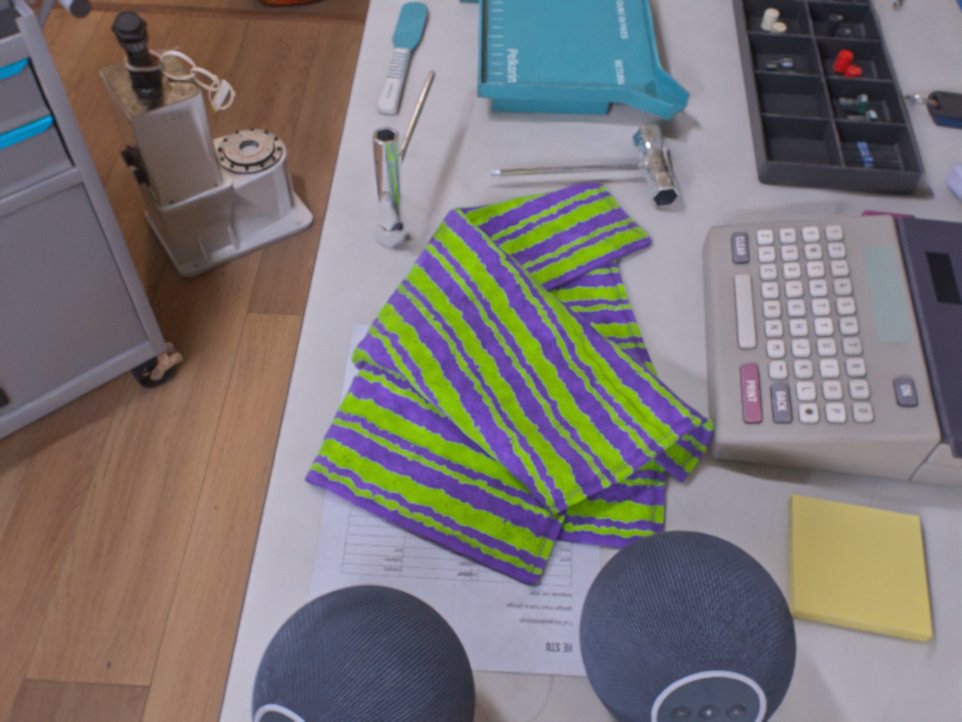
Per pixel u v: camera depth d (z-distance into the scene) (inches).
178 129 64.68
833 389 22.42
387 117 30.94
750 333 23.97
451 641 17.30
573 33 32.64
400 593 17.78
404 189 28.85
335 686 15.88
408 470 22.42
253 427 65.19
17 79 46.07
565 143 30.37
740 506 22.43
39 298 55.57
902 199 29.16
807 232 25.68
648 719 17.12
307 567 21.19
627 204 28.70
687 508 22.36
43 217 52.11
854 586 20.87
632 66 31.56
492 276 24.92
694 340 25.51
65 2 45.12
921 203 29.08
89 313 58.87
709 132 30.90
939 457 21.78
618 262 27.21
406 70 32.52
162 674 54.62
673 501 22.46
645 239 27.56
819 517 21.91
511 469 21.96
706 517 22.22
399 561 21.30
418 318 23.88
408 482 22.21
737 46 33.90
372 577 21.05
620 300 26.11
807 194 29.19
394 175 25.24
